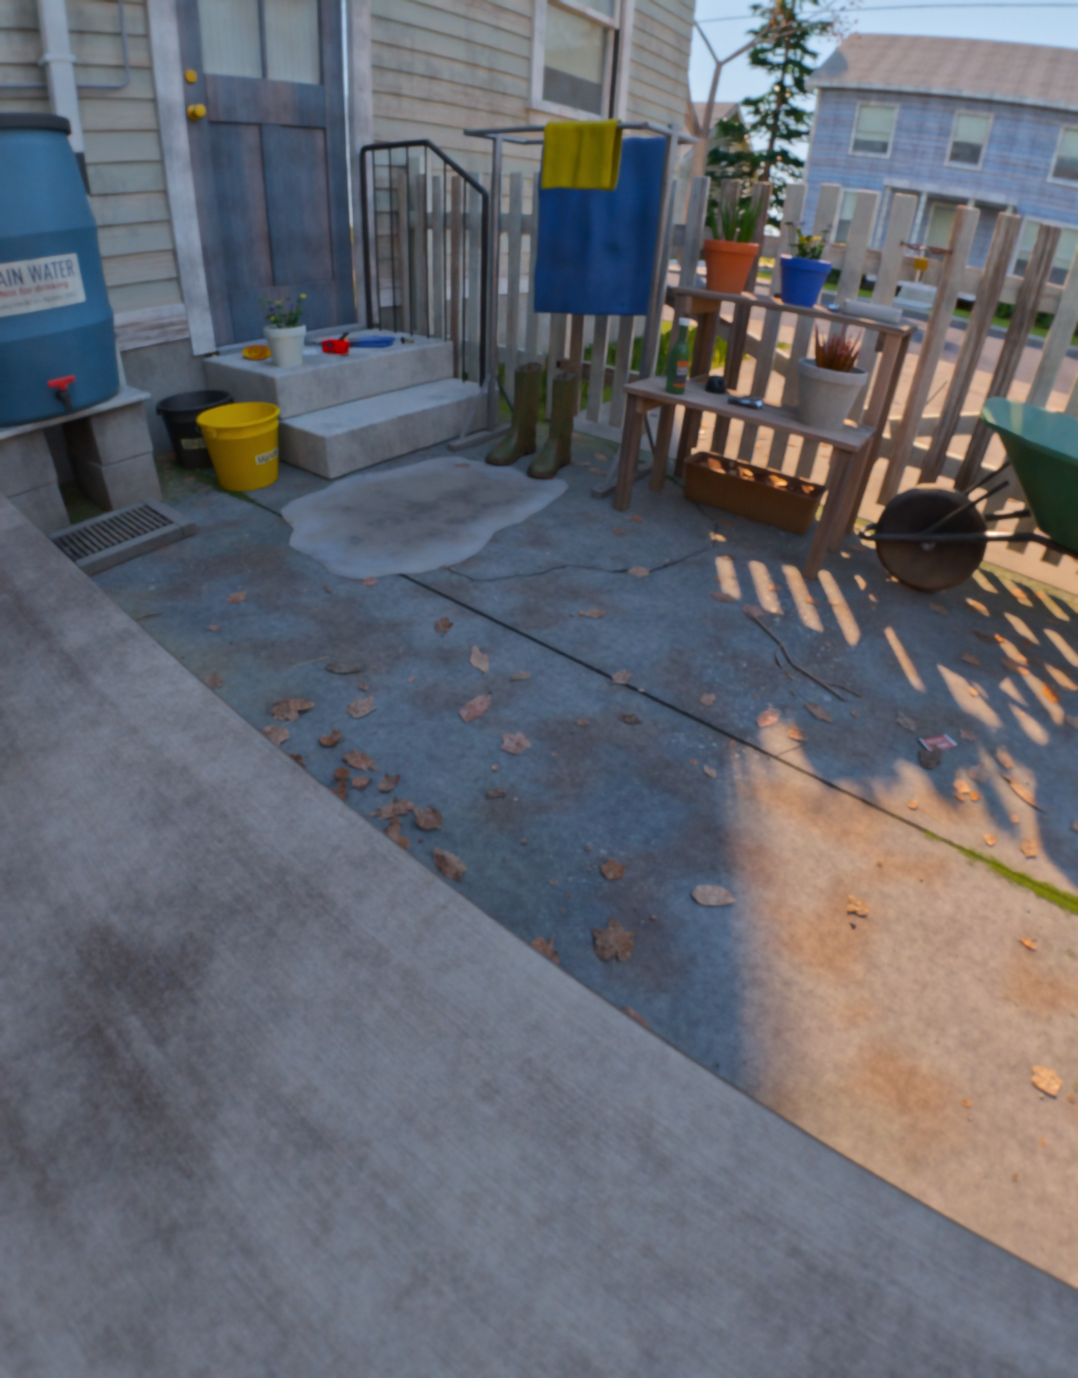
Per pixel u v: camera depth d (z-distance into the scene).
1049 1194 0.615
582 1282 0.077
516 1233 0.082
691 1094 0.100
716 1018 0.844
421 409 2.607
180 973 0.113
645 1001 0.865
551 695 1.420
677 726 1.352
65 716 0.169
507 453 2.568
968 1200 0.624
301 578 1.788
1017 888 1.012
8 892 0.122
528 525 2.125
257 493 2.277
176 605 1.650
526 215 2.655
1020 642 1.684
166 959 0.115
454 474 2.471
